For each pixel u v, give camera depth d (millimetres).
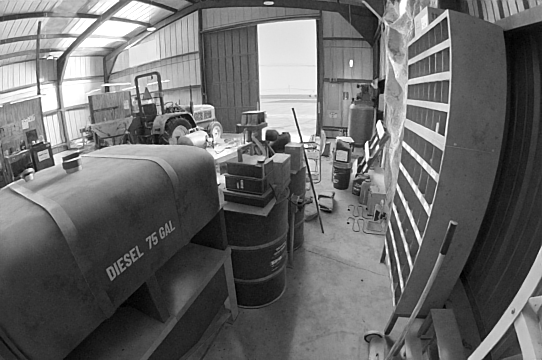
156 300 822
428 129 1063
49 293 401
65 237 466
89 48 8097
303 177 2124
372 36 6010
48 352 355
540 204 553
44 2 3438
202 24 7720
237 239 1434
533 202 614
